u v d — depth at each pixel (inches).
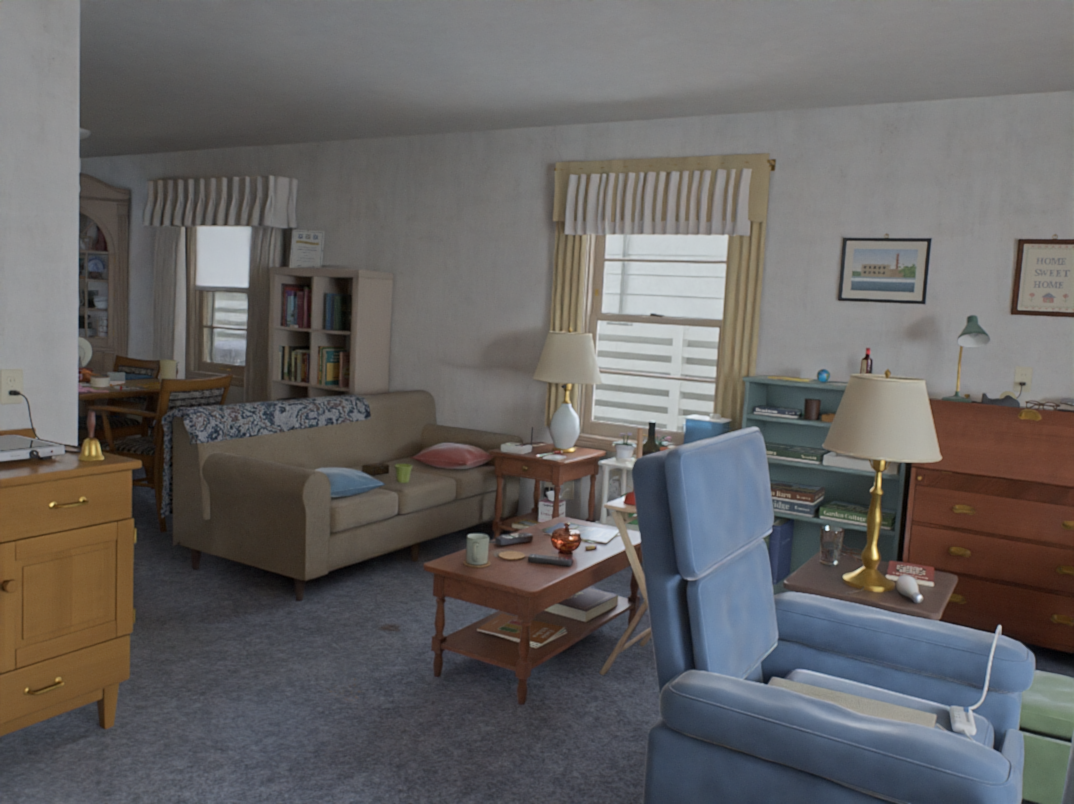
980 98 157.52
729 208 178.16
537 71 156.60
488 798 96.51
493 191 212.27
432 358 224.50
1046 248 153.08
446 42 142.10
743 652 83.03
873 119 166.98
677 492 75.00
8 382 110.84
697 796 70.76
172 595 154.65
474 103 184.33
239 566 172.97
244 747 104.48
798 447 172.48
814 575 108.24
